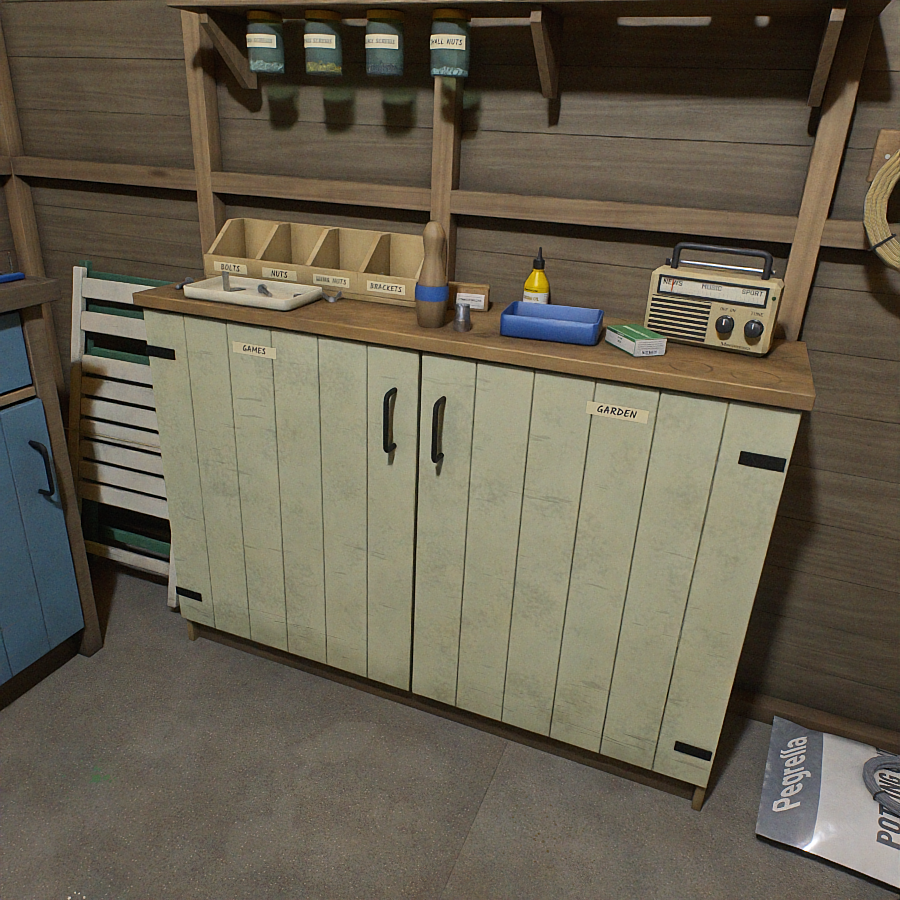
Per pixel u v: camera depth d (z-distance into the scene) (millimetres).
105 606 1942
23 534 1501
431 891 1256
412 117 1510
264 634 1694
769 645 1633
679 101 1320
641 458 1196
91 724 1565
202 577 1704
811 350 1385
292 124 1615
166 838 1326
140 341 2011
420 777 1476
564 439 1236
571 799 1444
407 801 1422
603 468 1228
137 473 1873
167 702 1634
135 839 1321
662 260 1427
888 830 1293
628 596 1298
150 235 1869
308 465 1465
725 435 1132
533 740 1550
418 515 1407
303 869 1283
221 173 1675
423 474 1369
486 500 1337
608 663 1364
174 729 1563
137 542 2027
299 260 1661
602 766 1505
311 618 1617
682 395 1135
